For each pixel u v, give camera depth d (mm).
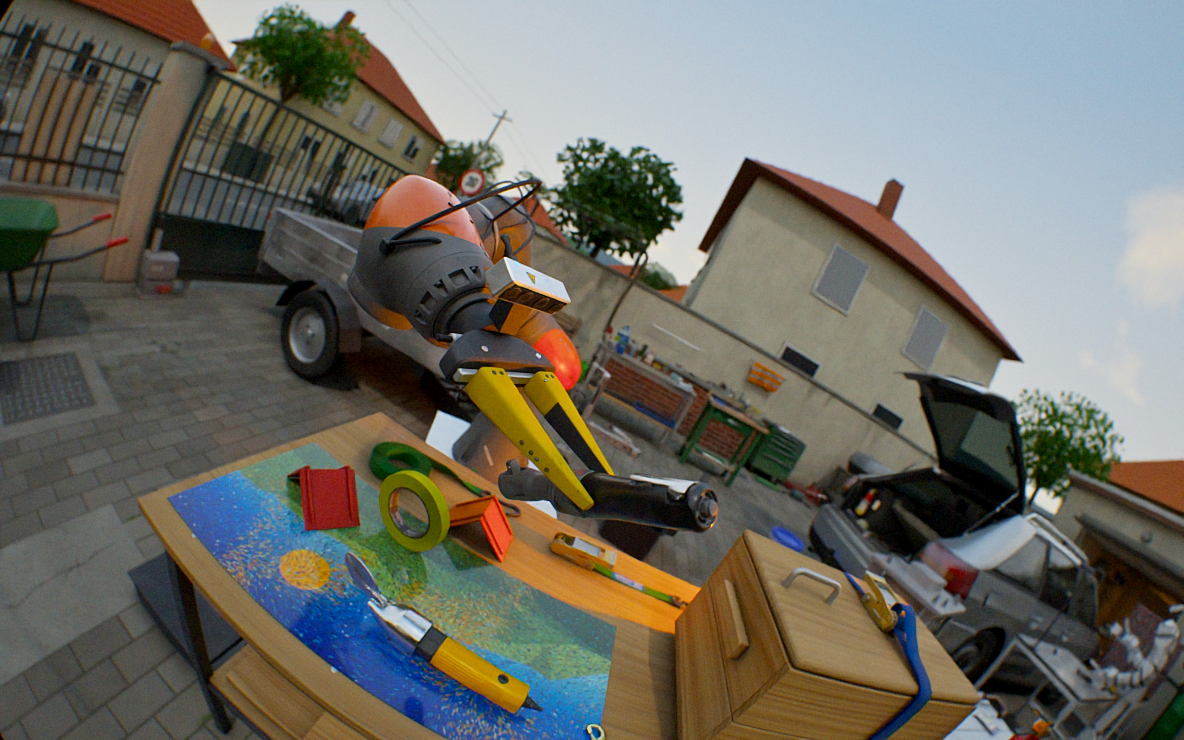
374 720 272
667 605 723
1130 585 3693
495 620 499
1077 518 3356
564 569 692
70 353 755
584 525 2323
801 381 6078
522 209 756
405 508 620
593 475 309
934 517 2944
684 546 2655
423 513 635
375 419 818
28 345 512
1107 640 3576
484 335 333
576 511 313
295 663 274
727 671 411
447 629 441
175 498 320
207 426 1226
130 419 895
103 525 532
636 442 4497
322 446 627
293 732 402
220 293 2251
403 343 2137
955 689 323
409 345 2135
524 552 683
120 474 707
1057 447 7710
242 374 1695
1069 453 7002
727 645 425
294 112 2130
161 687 368
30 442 384
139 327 1293
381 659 346
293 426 1644
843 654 348
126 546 566
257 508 415
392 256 344
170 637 479
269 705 416
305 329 2028
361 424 768
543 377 368
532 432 290
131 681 306
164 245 1624
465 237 367
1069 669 1099
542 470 290
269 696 433
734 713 343
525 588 594
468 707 347
